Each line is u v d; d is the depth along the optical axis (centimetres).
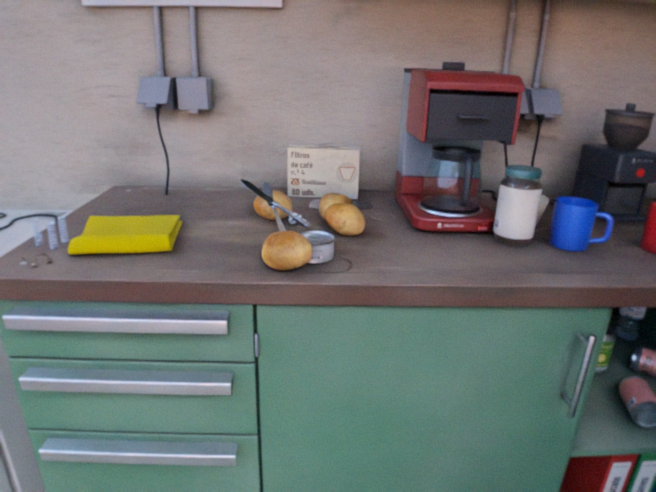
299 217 100.1
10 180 130.7
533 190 88.2
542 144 131.1
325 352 81.1
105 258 81.9
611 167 107.5
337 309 78.2
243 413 85.2
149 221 94.6
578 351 82.5
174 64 121.3
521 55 122.6
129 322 74.2
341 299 76.1
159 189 127.1
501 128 92.3
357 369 82.5
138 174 131.2
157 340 79.3
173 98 119.2
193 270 78.3
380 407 85.6
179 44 119.6
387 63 122.6
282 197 102.1
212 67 121.8
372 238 95.2
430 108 90.6
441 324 79.7
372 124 128.1
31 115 124.6
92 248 81.5
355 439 88.1
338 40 120.3
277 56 121.3
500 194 92.2
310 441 88.0
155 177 131.7
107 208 109.7
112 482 90.6
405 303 76.6
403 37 120.4
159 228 90.5
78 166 129.9
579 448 93.8
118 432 86.6
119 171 130.8
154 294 75.0
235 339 79.6
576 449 93.5
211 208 111.7
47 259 78.7
